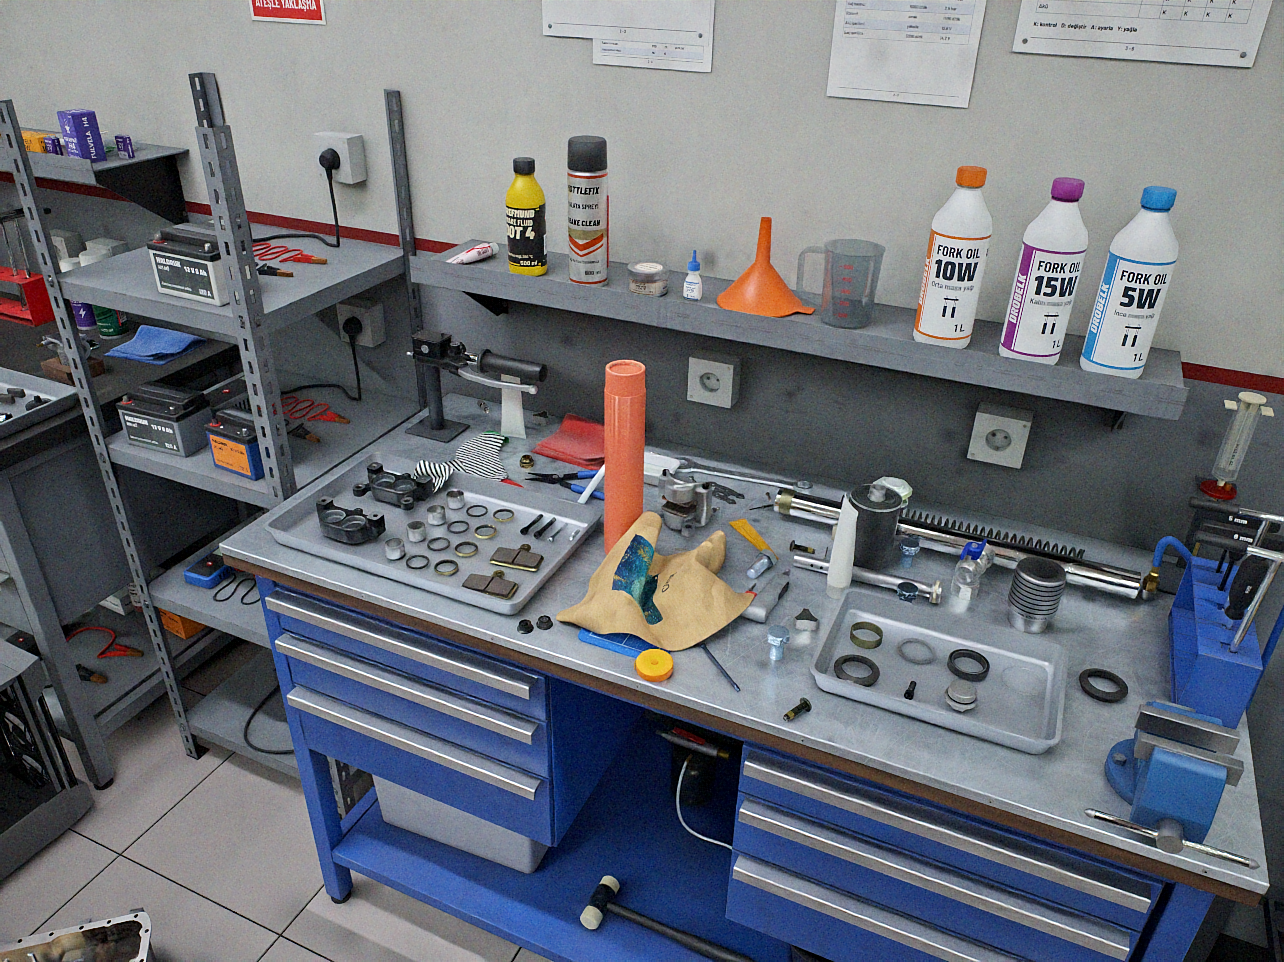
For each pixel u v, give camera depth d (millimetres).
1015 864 1146
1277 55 1212
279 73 1862
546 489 1696
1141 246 1224
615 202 1688
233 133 1977
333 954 1882
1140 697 1259
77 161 1862
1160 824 1017
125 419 1862
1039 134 1364
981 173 1288
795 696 1249
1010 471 1608
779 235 1591
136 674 2322
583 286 1560
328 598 1472
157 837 2114
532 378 1713
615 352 1829
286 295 1666
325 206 1962
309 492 1671
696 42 1503
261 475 1785
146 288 1684
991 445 1567
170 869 2043
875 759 1158
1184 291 1377
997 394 1559
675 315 1514
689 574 1355
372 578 1455
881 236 1522
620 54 1562
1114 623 1395
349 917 1954
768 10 1440
